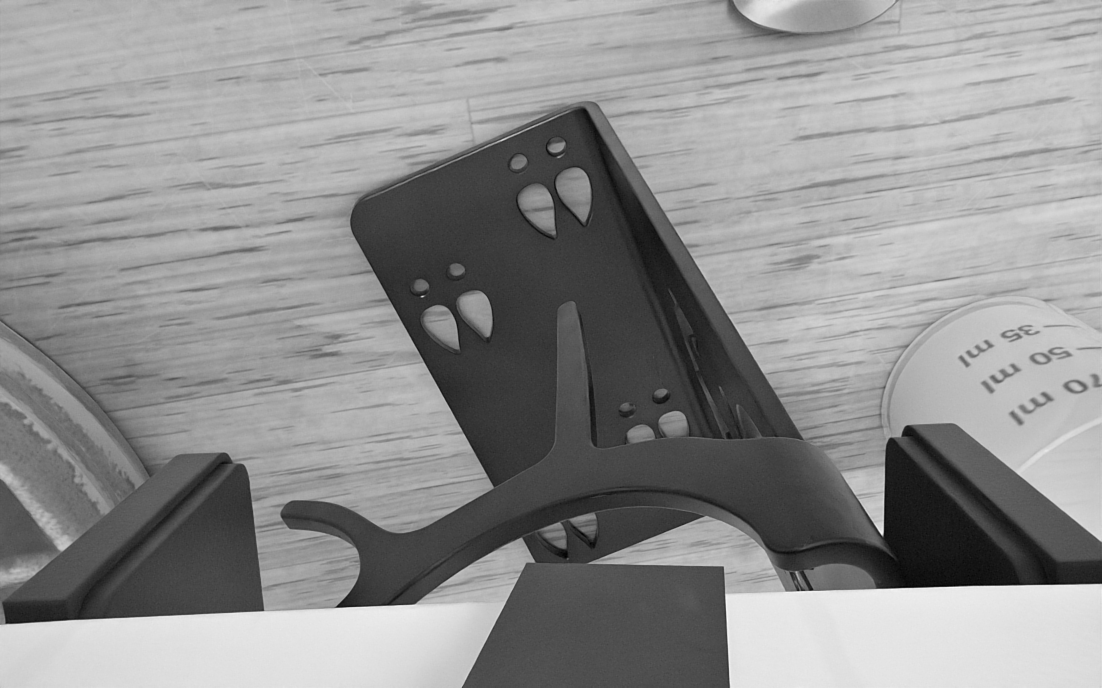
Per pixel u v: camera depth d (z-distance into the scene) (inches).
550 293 8.77
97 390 8.85
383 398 9.24
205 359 8.83
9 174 7.86
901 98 8.48
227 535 4.41
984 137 8.75
